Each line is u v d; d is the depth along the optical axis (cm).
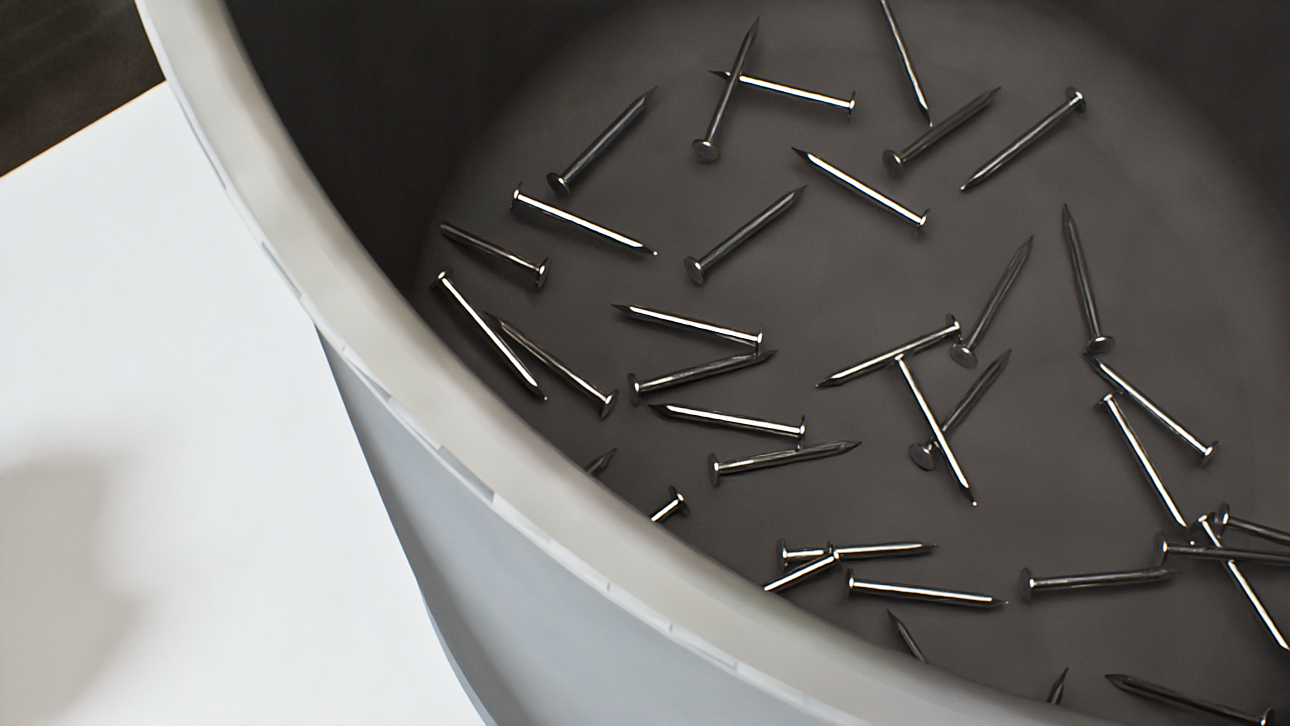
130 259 49.7
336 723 45.4
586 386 47.2
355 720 45.5
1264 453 48.3
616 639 24.2
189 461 47.7
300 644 46.1
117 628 46.1
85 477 47.4
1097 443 48.2
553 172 48.7
